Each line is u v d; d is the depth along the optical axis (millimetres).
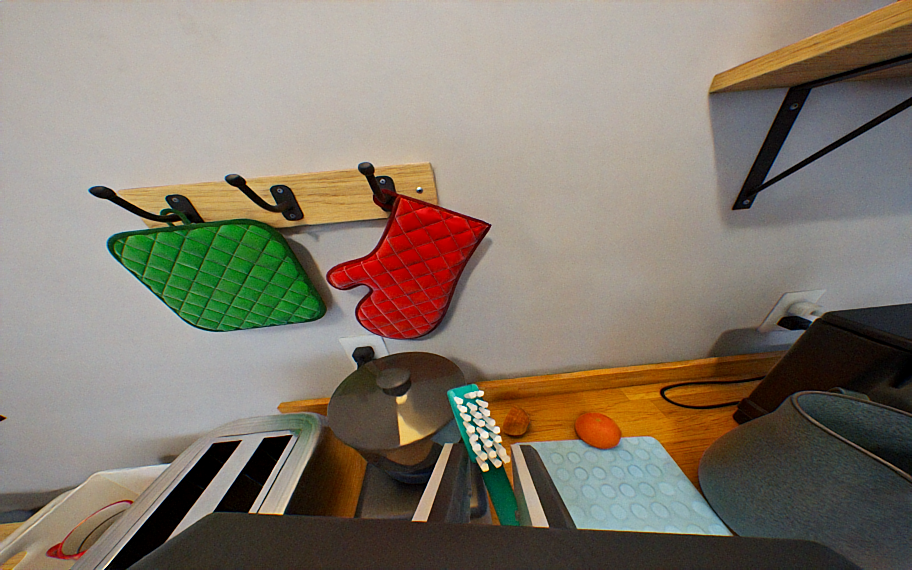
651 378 505
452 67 247
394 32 231
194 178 285
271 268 313
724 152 308
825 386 307
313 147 276
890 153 322
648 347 503
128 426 530
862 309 297
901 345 249
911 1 154
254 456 278
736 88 260
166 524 239
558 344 480
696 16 239
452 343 459
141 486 520
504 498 80
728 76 251
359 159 286
